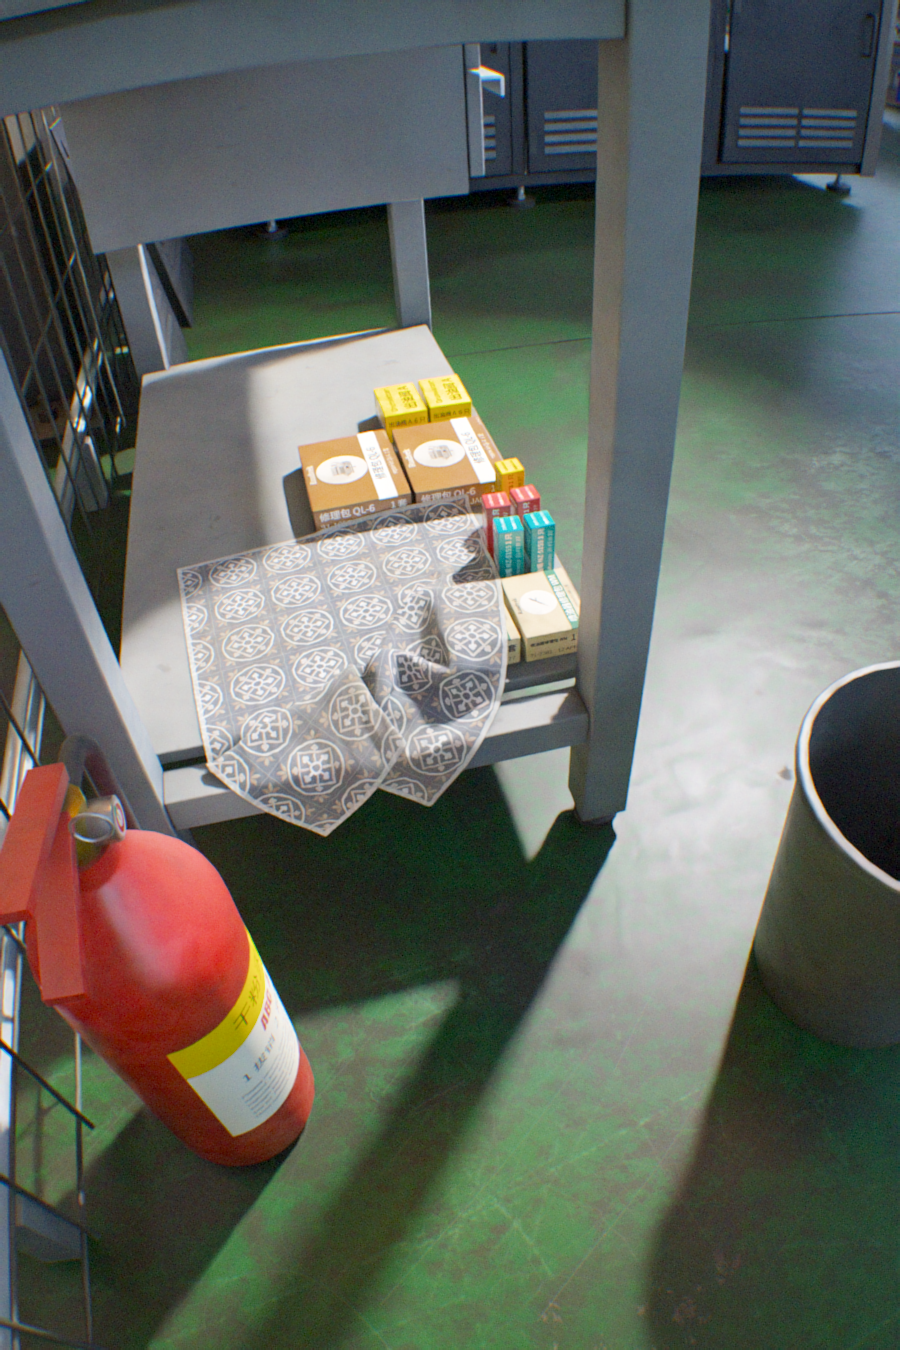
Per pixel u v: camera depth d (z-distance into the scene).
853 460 1.439
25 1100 0.746
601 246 0.547
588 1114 0.727
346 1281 0.634
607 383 0.598
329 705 0.809
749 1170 0.678
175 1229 0.665
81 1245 0.592
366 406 1.229
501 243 2.290
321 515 0.998
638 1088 0.740
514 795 0.981
